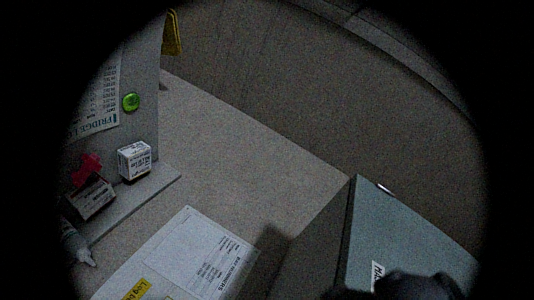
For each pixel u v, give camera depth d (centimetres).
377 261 24.9
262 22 80.0
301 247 46.0
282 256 59.9
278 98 99.5
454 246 37.1
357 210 30.6
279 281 46.7
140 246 45.7
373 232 28.6
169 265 45.4
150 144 55.7
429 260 29.9
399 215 35.2
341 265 23.7
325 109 94.1
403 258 27.4
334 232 31.7
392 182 102.2
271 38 83.1
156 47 38.0
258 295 49.5
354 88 83.5
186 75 110.0
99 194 40.1
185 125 83.6
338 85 85.4
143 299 38.6
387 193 38.6
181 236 51.2
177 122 82.9
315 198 85.1
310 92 91.9
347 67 79.5
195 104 98.3
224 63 98.0
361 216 30.0
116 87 35.1
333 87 86.7
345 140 99.3
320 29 74.2
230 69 99.0
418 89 73.2
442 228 104.9
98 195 40.0
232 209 64.1
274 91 98.0
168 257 46.4
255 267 54.2
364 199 33.7
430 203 99.8
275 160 92.3
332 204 42.3
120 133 43.4
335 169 109.6
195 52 99.4
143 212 51.6
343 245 26.4
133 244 45.3
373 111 86.1
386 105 82.4
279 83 94.7
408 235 32.0
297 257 44.2
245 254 55.1
